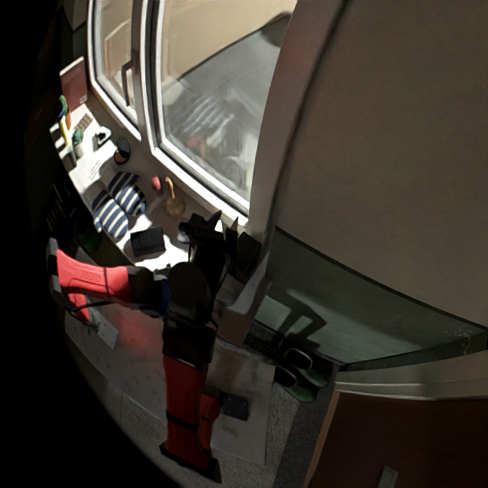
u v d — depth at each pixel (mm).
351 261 571
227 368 511
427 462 515
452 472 432
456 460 460
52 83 391
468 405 588
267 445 875
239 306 671
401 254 516
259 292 733
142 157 695
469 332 706
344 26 365
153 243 574
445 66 293
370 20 275
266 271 741
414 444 611
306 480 795
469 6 250
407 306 659
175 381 198
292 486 722
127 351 323
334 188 441
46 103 336
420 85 311
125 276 268
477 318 638
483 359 603
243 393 490
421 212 434
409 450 603
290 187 464
